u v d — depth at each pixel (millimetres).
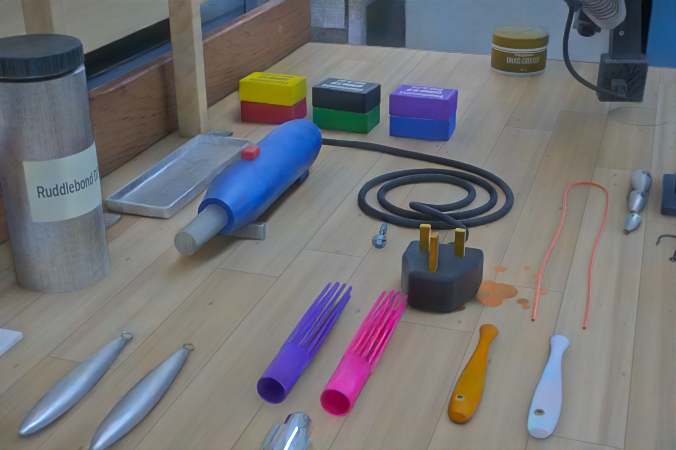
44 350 532
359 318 561
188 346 534
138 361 520
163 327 553
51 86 542
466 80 1028
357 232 672
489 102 953
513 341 535
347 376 476
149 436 459
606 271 613
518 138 852
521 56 1031
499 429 461
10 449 451
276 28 1083
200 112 849
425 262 570
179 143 849
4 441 456
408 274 563
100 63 915
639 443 450
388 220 683
